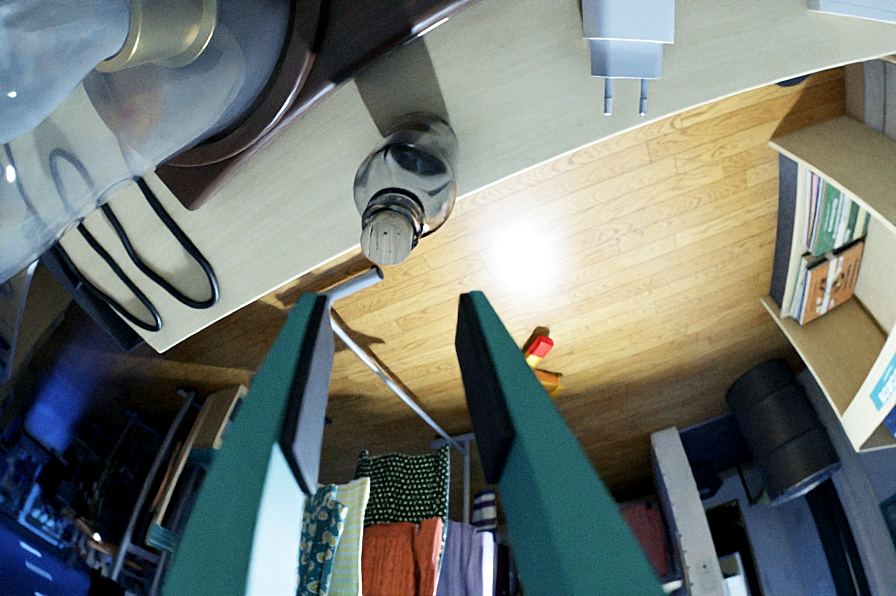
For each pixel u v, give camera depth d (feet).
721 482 7.386
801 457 3.818
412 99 0.542
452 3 0.375
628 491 9.143
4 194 0.975
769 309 4.124
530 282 4.312
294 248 0.735
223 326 5.054
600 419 6.332
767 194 3.320
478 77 0.517
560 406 6.027
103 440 10.311
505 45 0.482
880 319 2.750
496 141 0.584
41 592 6.246
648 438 6.920
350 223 0.695
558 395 5.808
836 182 2.061
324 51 0.411
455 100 0.542
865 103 2.052
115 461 4.923
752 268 4.007
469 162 0.610
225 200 0.661
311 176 0.631
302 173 0.627
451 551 3.912
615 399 5.898
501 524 11.032
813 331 3.486
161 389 6.584
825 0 0.292
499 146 0.589
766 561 6.006
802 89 2.462
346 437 7.061
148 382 6.468
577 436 6.754
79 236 0.713
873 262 2.737
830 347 3.191
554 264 4.131
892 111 1.687
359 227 0.700
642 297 4.401
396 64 0.506
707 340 4.912
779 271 3.811
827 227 2.647
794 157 2.571
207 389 6.320
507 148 0.591
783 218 3.355
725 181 3.297
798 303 3.522
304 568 1.954
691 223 3.670
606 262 4.080
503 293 4.435
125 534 3.742
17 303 1.531
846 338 3.091
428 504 3.632
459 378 5.554
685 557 4.661
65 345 6.020
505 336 0.184
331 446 7.411
